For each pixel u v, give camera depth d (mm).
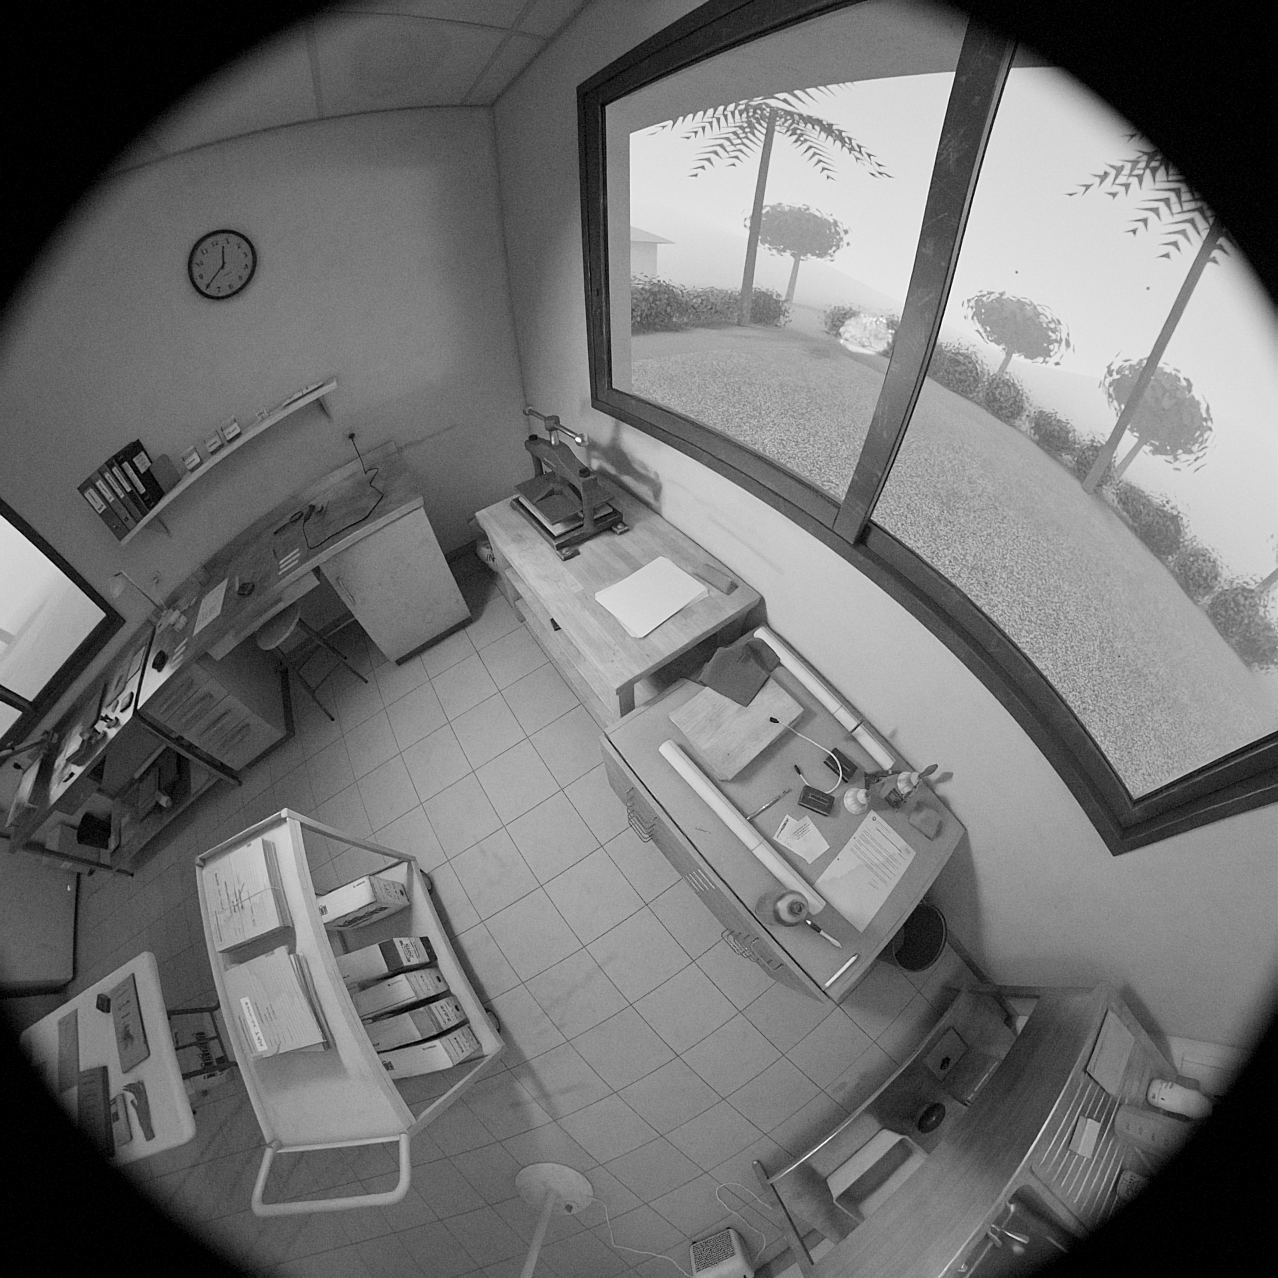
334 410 1310
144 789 1161
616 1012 1134
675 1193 584
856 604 992
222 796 1459
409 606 1732
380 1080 385
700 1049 1033
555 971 1224
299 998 431
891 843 925
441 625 1948
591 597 1295
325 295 852
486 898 1377
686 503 1385
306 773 1617
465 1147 671
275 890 578
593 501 1386
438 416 1722
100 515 503
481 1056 875
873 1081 830
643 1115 851
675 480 1359
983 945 956
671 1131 798
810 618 1176
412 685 1936
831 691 1212
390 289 1035
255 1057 298
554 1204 519
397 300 1102
